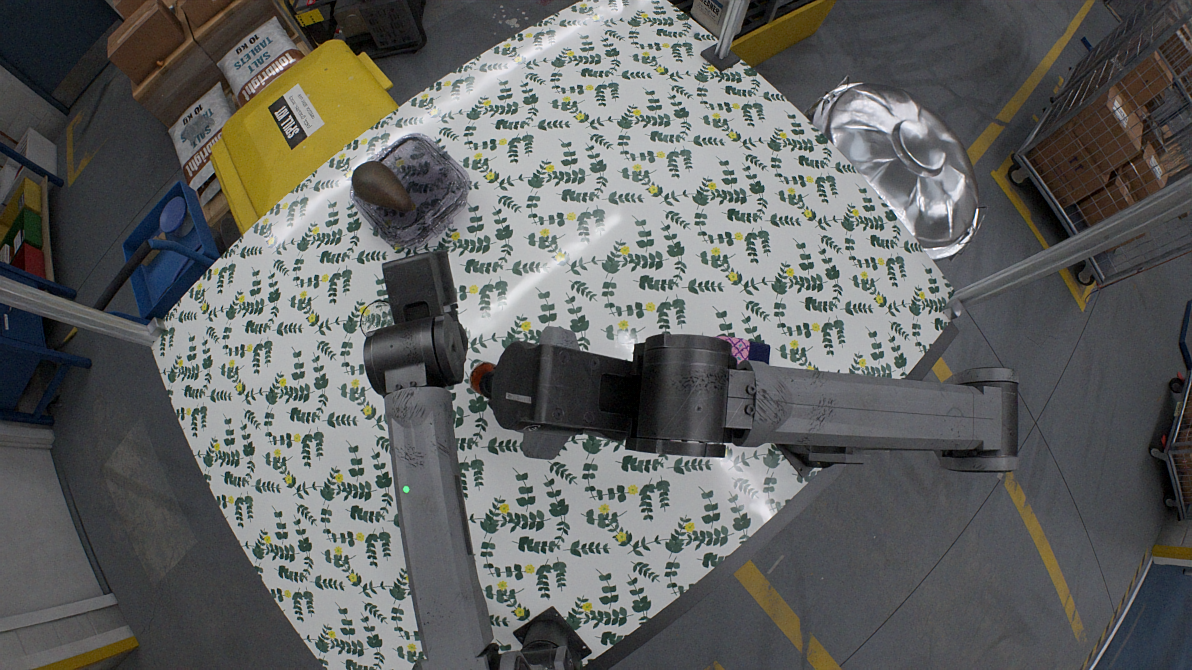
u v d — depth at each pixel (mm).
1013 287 596
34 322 1300
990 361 1615
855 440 281
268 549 681
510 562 685
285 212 792
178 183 958
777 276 764
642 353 313
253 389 731
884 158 958
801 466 703
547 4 1926
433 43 1887
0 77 1162
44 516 1286
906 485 1533
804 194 792
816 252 772
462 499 350
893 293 759
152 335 729
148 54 1276
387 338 359
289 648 1421
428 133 816
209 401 727
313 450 714
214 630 1418
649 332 747
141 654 1366
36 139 1664
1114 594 1374
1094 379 1594
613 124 816
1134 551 1410
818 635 1439
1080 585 1406
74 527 1454
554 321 751
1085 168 1323
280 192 925
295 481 704
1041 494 1504
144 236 976
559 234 777
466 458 713
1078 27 2132
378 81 1007
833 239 777
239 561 1480
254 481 702
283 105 962
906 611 1442
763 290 759
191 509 1512
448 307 453
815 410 281
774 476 706
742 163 802
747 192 791
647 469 710
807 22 1720
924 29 1957
